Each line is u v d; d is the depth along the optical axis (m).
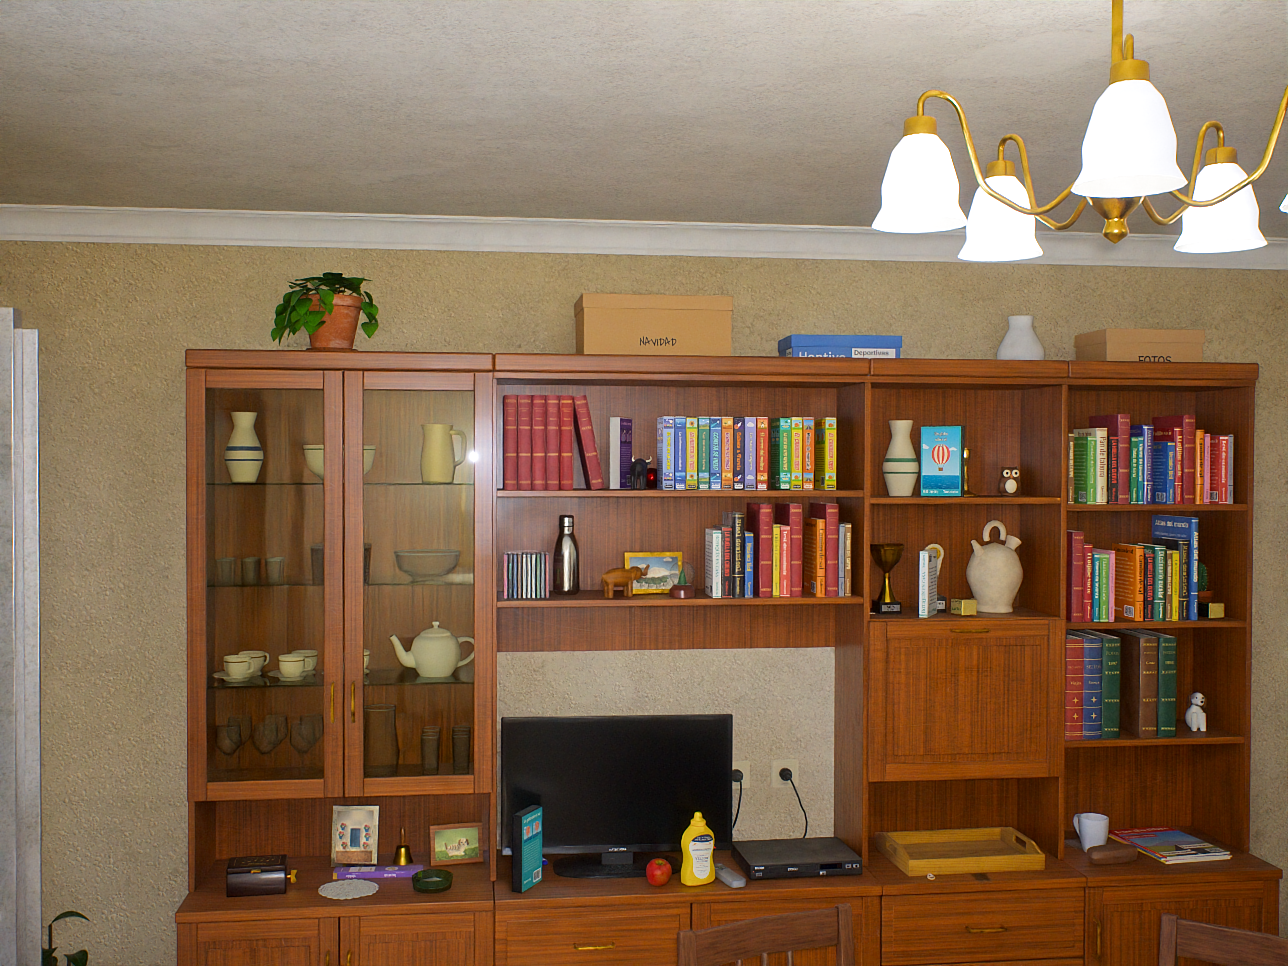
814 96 2.526
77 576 3.731
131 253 3.733
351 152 2.995
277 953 3.382
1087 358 3.977
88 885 3.750
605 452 3.904
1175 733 3.876
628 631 3.923
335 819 3.725
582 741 3.688
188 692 3.465
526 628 3.884
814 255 3.975
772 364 3.645
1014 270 4.064
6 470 2.170
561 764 3.684
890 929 3.586
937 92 1.669
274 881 3.475
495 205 3.608
